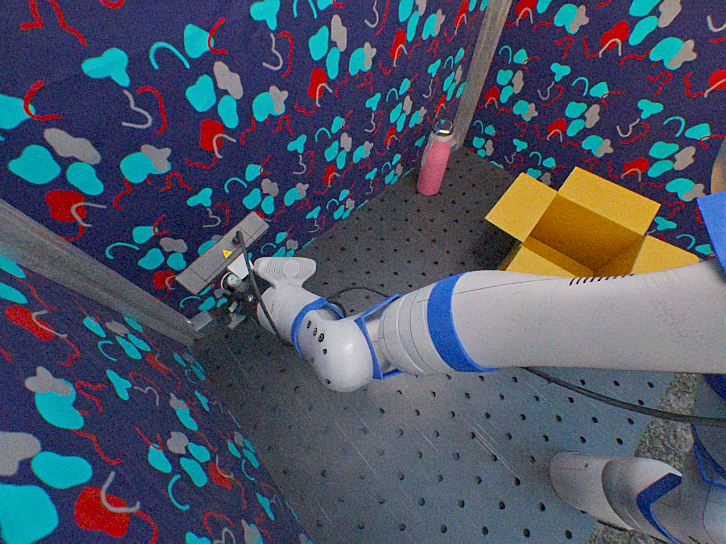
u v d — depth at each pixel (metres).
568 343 0.141
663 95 0.595
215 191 0.509
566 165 0.814
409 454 0.575
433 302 0.202
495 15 0.692
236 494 0.404
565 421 0.603
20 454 0.200
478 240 0.829
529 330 0.151
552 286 0.144
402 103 0.710
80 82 0.312
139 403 0.358
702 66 0.537
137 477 0.274
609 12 0.582
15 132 0.302
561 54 0.676
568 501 0.523
